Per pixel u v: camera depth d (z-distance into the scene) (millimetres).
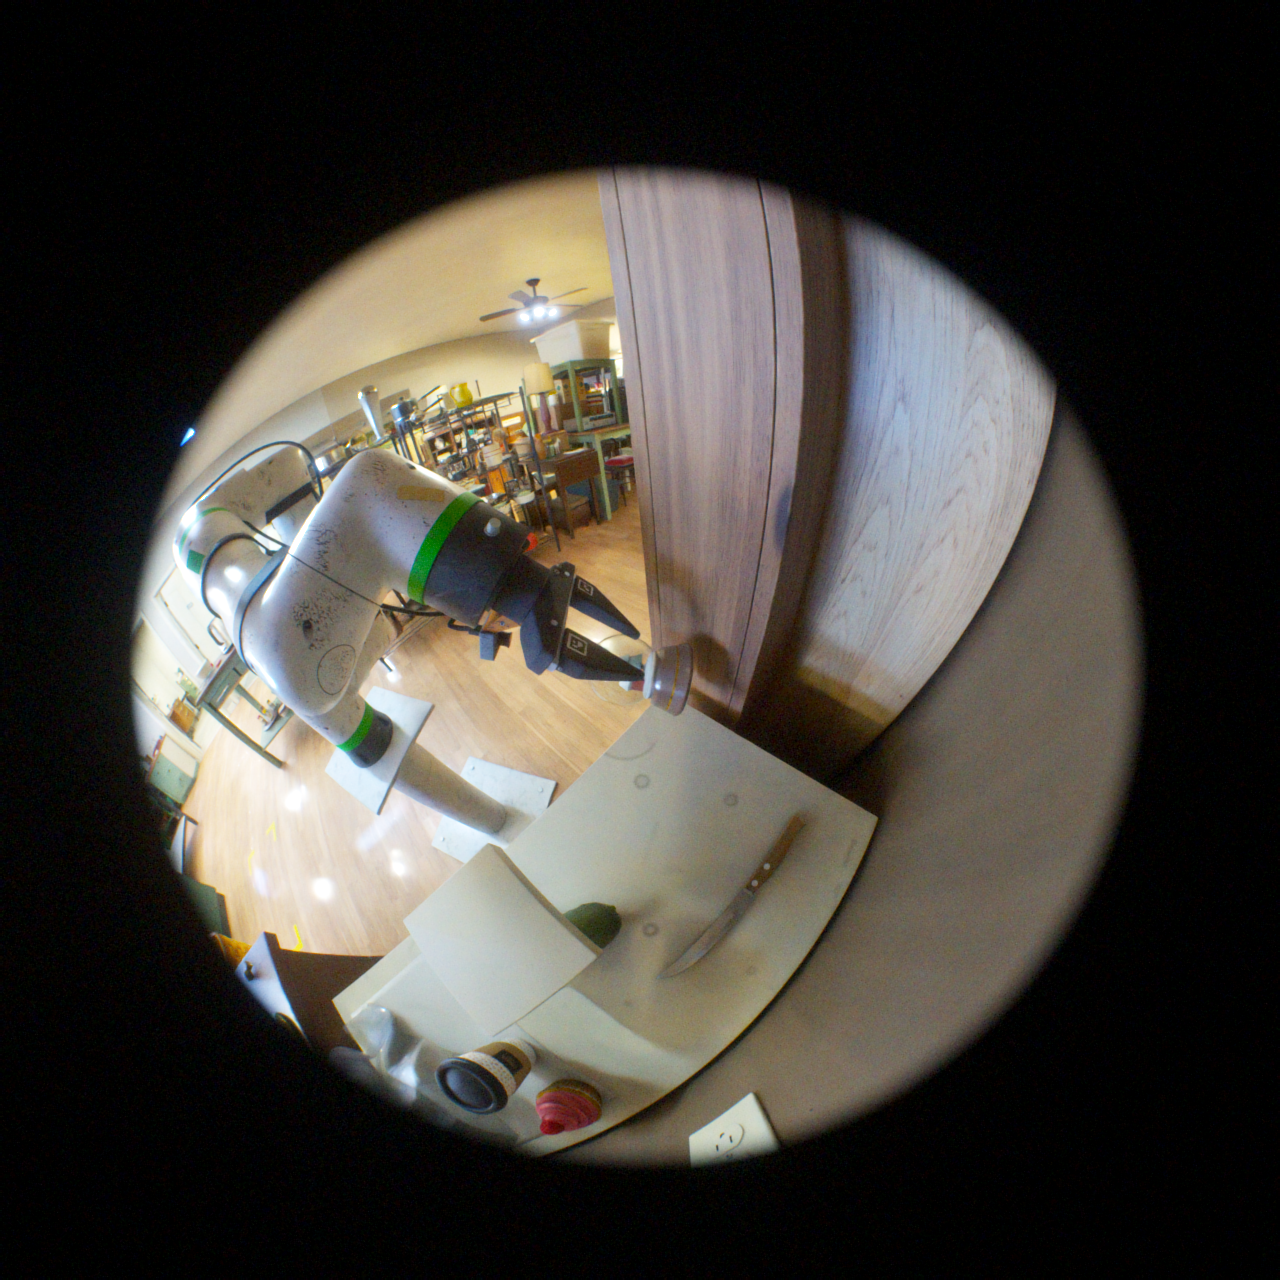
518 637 1743
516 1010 115
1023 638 123
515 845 298
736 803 313
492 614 282
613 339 2396
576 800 332
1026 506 106
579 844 298
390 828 1003
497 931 159
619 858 285
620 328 146
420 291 667
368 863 873
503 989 126
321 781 1138
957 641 269
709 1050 129
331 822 980
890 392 150
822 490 249
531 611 235
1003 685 142
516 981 132
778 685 553
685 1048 134
